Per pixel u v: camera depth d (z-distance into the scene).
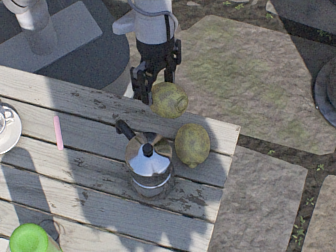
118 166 1.424
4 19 2.063
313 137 2.202
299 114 2.235
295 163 2.170
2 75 1.516
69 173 1.421
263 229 2.088
